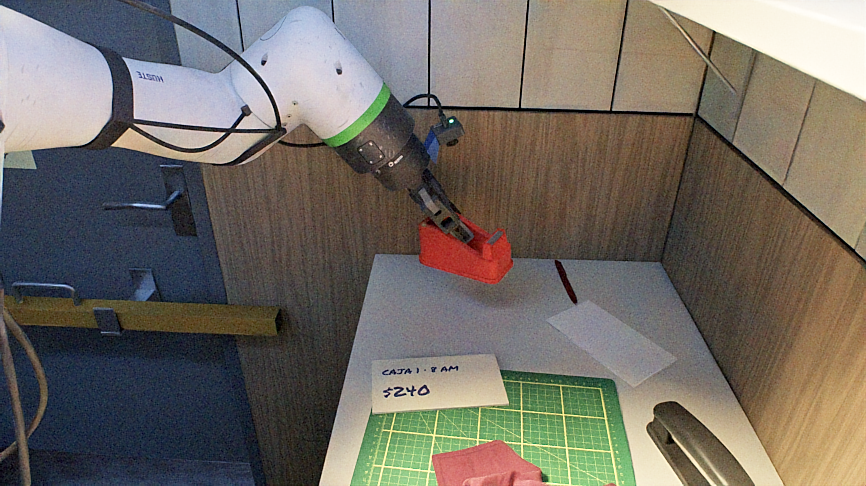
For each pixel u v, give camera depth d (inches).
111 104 19.80
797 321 23.39
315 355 44.89
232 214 38.95
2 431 56.82
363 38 32.89
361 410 27.20
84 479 59.88
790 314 23.91
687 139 35.02
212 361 50.52
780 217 24.91
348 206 38.29
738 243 28.64
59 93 17.67
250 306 42.16
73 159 41.32
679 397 28.05
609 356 30.49
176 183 41.75
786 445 23.74
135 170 41.57
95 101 19.11
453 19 32.16
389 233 39.19
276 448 50.52
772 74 25.74
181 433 55.44
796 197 23.81
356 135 26.27
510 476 22.19
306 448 50.33
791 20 7.11
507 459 24.12
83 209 43.38
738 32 8.51
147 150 23.10
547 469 24.17
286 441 50.00
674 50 32.45
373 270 37.90
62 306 41.77
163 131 22.41
